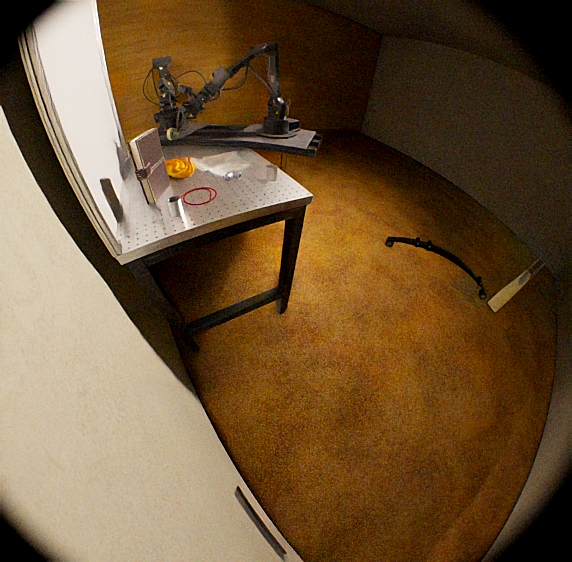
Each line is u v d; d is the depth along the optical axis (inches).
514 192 79.11
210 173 27.95
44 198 9.54
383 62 106.24
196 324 36.12
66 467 4.22
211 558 6.85
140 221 20.95
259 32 71.03
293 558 16.53
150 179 20.76
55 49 5.52
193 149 35.04
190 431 21.36
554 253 64.86
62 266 10.67
